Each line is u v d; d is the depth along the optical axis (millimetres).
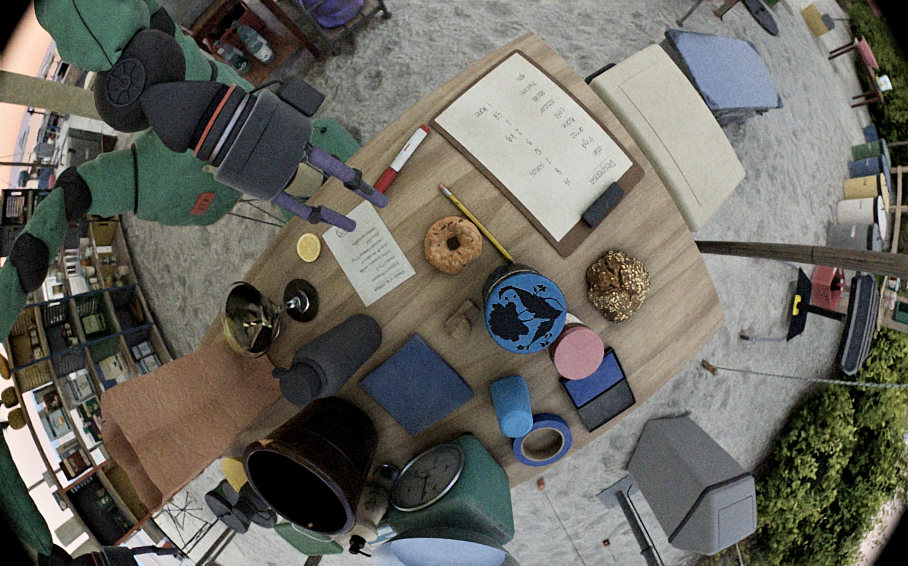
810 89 749
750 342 1145
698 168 521
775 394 1158
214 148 143
